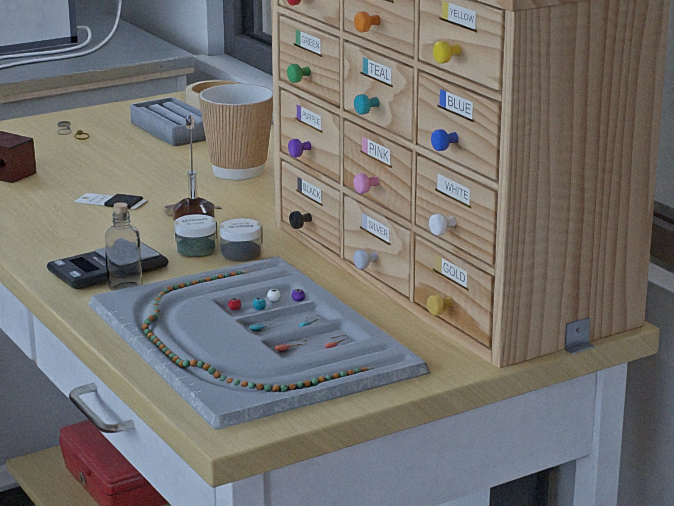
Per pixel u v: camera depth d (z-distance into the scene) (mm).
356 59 1671
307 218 1829
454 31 1502
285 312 1664
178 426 1443
